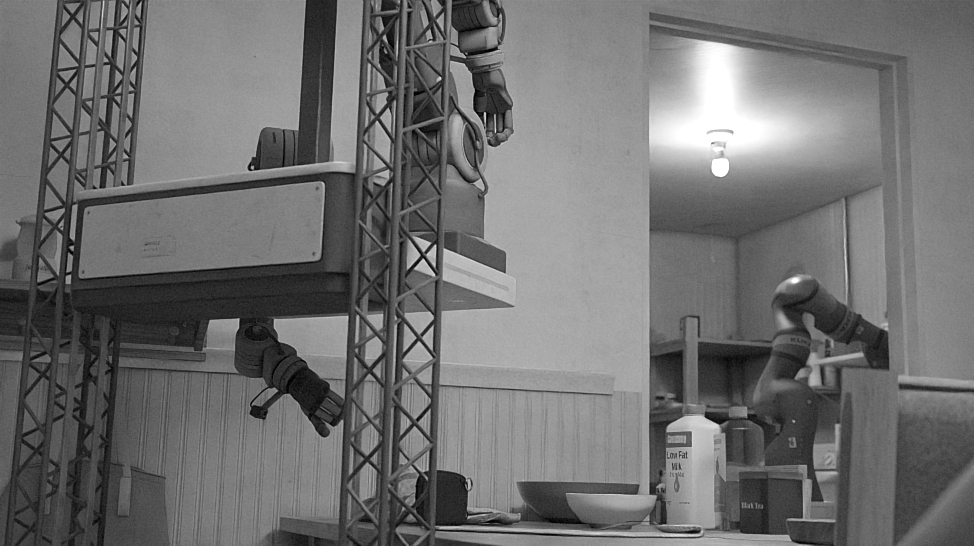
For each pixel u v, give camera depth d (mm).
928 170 3319
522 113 2931
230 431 2571
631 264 2961
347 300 1471
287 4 2776
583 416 2850
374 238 1409
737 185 5705
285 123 2726
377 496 1437
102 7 1712
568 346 2868
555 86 2974
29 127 2537
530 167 2913
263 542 2555
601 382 2870
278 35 2756
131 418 2508
